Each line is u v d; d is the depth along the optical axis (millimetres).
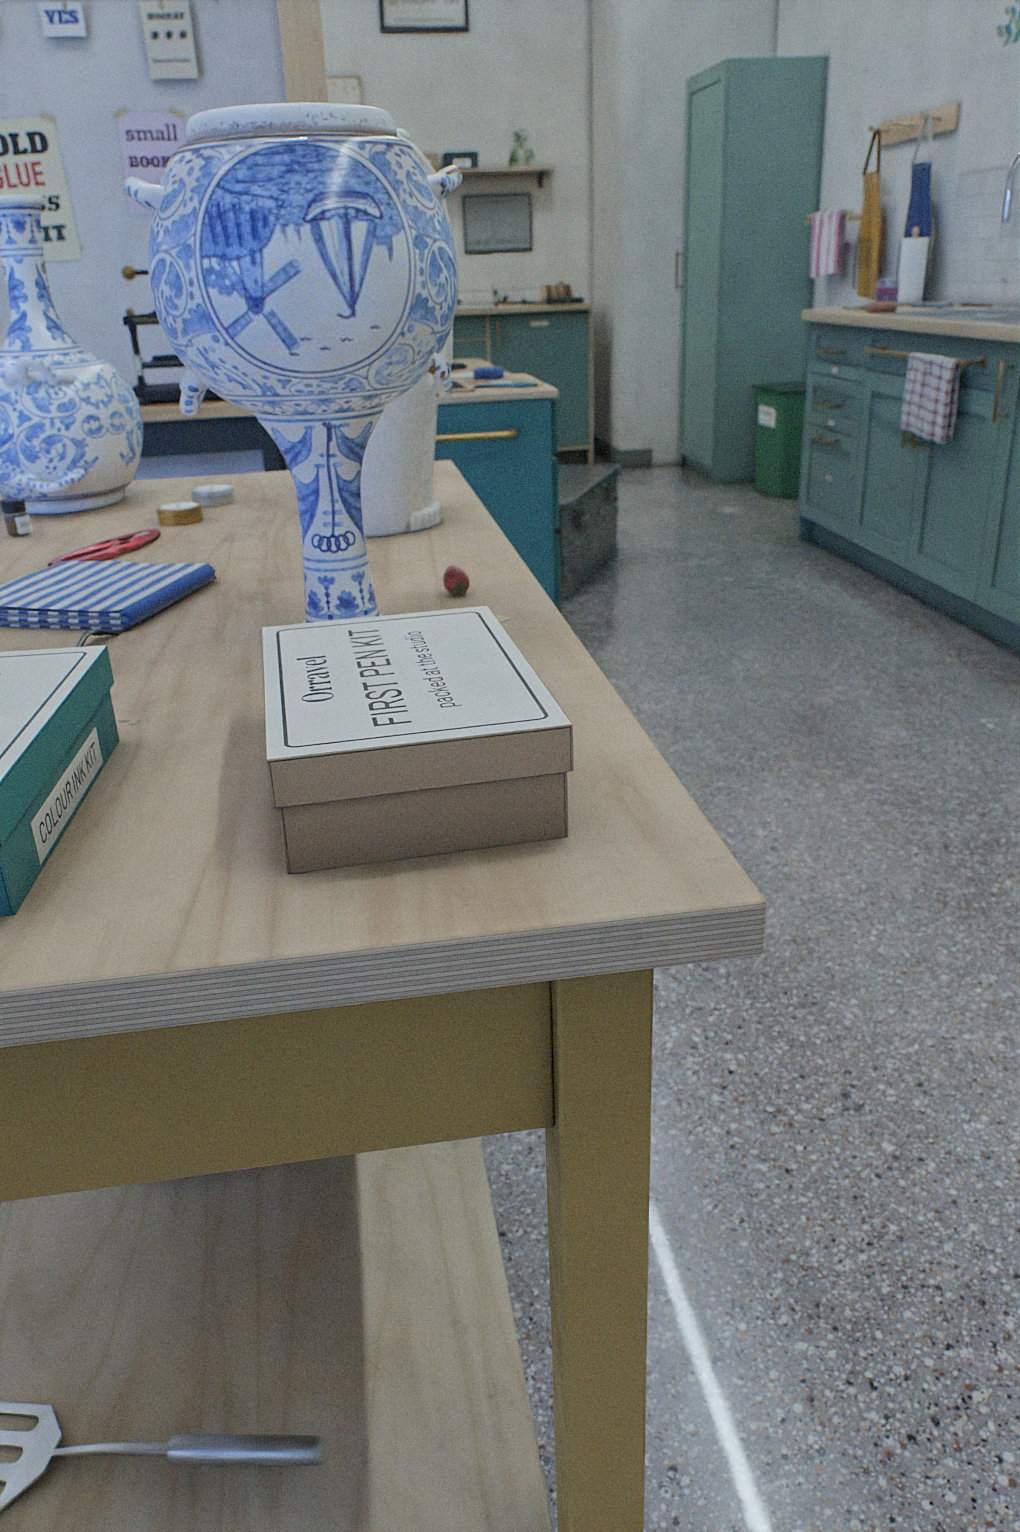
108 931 502
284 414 783
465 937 488
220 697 774
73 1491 841
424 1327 959
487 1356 931
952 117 4293
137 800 627
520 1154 1555
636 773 632
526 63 6326
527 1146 1568
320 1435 874
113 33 3549
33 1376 931
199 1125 569
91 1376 929
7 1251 1053
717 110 5406
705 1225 1428
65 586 1006
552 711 555
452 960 491
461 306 6429
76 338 3875
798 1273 1355
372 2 6106
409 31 6174
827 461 4442
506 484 3004
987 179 4129
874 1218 1427
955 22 4246
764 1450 1157
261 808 611
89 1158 567
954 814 2427
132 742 706
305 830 535
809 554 4550
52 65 3559
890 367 3859
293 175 686
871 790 2551
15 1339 965
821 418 4440
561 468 4604
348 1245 1043
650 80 5829
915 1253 1375
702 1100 1639
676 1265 1373
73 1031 477
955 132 4316
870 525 4134
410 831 547
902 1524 1084
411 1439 868
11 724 569
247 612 967
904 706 3008
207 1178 1128
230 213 690
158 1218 1082
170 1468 854
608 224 6341
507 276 6750
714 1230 1420
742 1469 1140
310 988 486
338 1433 875
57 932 503
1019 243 3978
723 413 5865
